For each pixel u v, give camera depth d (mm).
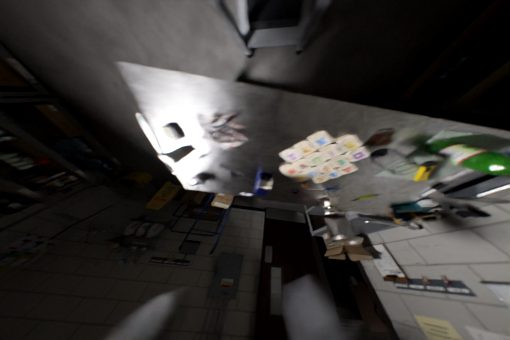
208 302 1497
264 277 1695
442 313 751
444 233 819
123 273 1597
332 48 797
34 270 1504
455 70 687
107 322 1276
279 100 364
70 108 1280
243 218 2538
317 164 529
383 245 1117
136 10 743
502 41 649
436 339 747
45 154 1194
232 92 357
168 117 435
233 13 721
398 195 684
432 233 869
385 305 1020
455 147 365
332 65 859
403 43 756
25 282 1415
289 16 546
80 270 1562
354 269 4022
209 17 740
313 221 3188
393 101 920
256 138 472
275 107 380
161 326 65
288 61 862
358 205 807
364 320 3148
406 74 864
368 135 425
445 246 801
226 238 2154
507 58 496
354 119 388
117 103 1197
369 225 1126
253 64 890
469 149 342
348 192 701
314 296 73
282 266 1840
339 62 845
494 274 632
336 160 503
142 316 64
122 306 1376
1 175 1232
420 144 435
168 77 342
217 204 1598
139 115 456
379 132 414
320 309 64
